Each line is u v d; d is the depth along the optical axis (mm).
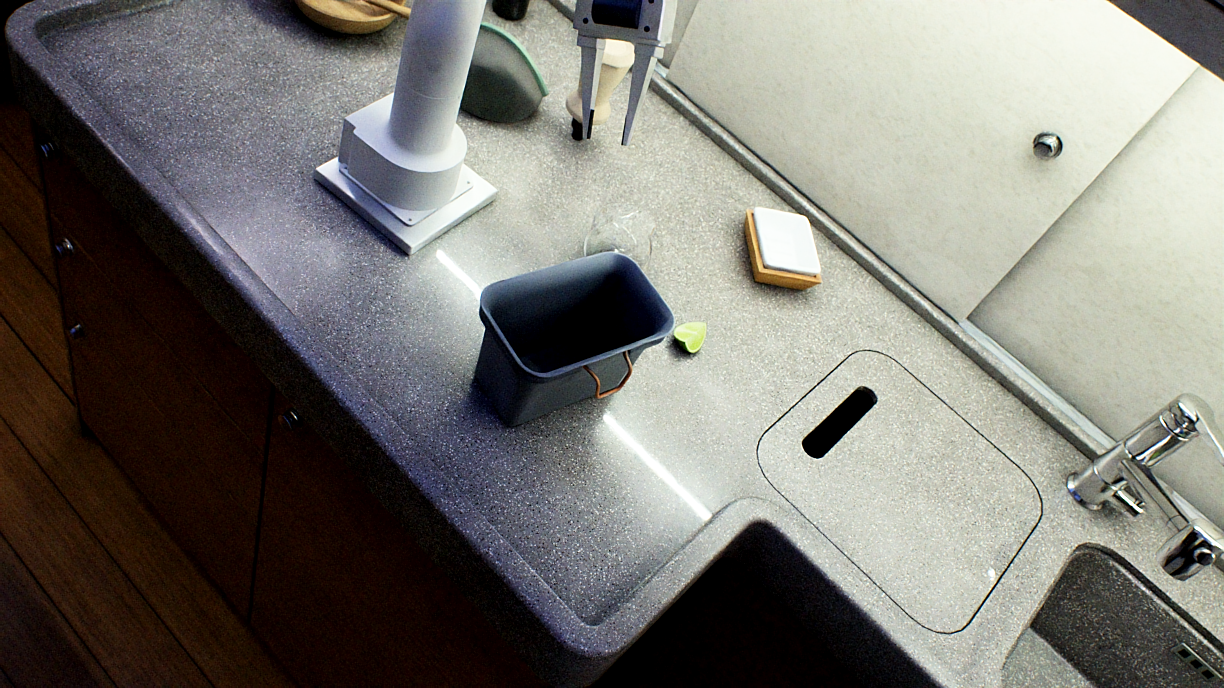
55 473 1902
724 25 1524
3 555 1785
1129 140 1216
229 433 1398
